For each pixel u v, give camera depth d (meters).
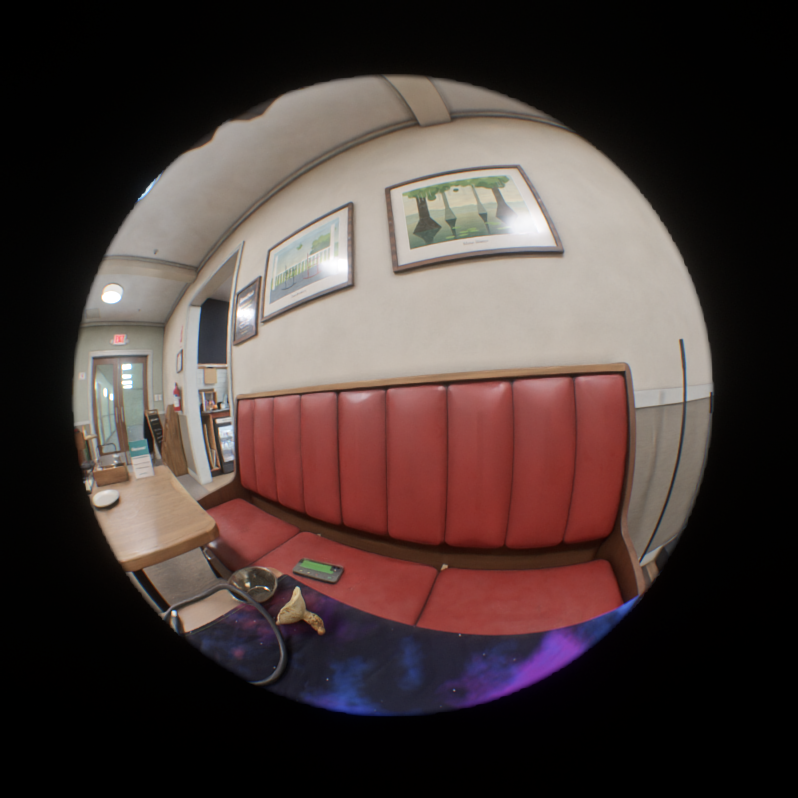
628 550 0.241
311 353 0.990
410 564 0.580
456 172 0.624
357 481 0.714
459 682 0.066
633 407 0.383
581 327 0.548
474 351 0.712
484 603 0.360
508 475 0.544
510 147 0.492
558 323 0.584
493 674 0.064
